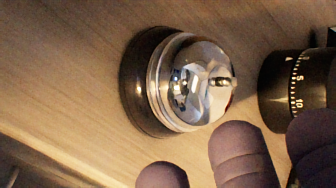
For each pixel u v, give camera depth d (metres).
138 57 0.230
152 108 0.230
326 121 0.098
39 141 0.203
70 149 0.214
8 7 0.192
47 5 0.205
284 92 0.315
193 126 0.230
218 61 0.228
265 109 0.328
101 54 0.227
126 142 0.239
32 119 0.200
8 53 0.192
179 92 0.218
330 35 0.373
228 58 0.237
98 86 0.226
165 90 0.221
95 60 0.225
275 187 0.107
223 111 0.234
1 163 0.477
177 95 0.219
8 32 0.192
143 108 0.230
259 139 0.114
